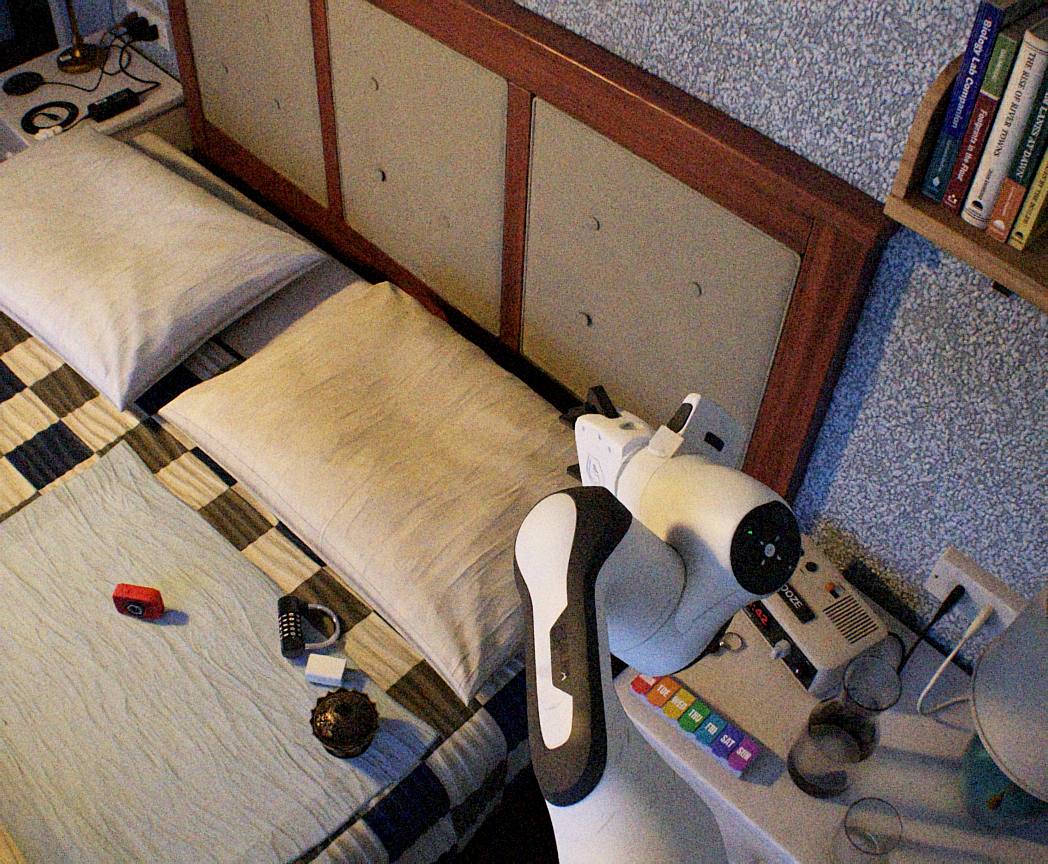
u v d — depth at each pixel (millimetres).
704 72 1268
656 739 1370
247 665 1417
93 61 2350
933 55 1030
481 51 1486
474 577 1373
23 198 1833
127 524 1555
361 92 1759
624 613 814
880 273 1231
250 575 1508
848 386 1366
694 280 1412
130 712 1361
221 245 1806
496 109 1530
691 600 824
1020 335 1128
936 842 1282
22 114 2240
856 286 1217
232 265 1787
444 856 1468
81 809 1264
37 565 1500
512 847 1843
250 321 1865
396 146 1772
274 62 1917
